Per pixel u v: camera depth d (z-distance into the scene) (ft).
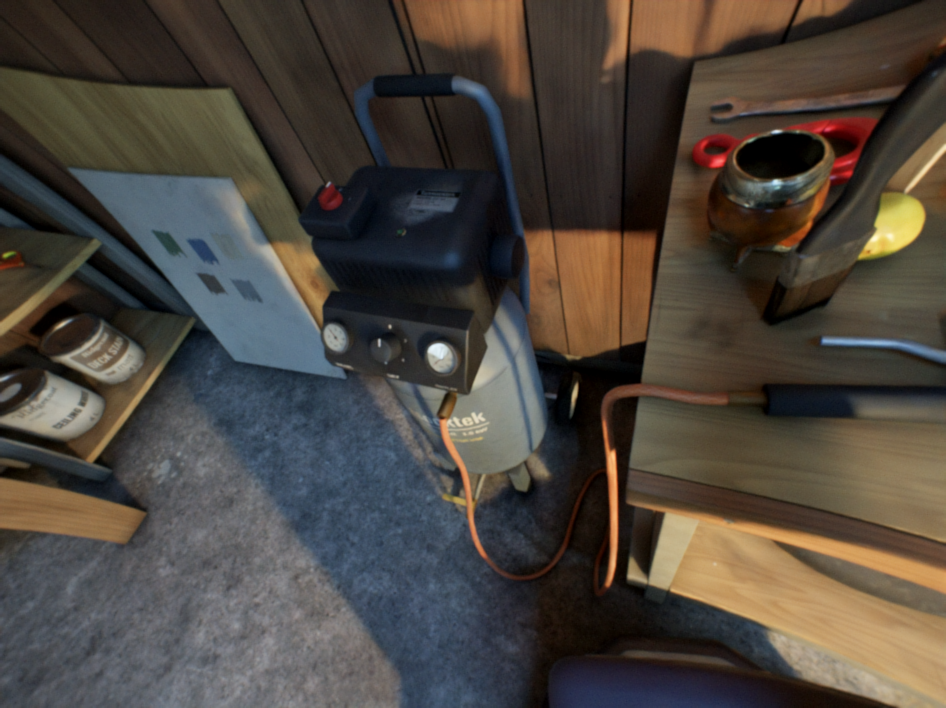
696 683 0.918
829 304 1.557
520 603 4.016
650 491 1.405
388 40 2.721
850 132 1.845
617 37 2.388
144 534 5.188
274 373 5.936
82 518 4.789
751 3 2.195
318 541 4.692
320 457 5.170
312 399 5.596
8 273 5.164
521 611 3.985
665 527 2.180
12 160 4.881
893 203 1.527
